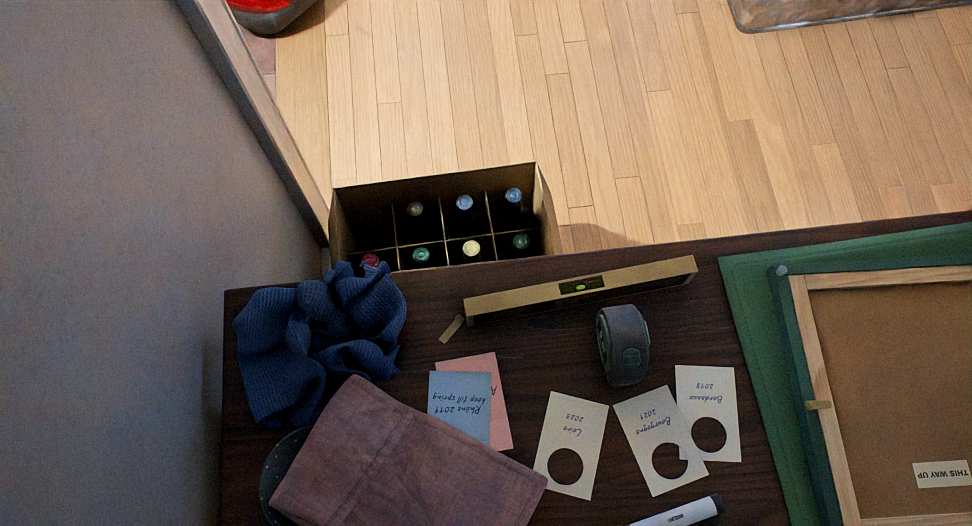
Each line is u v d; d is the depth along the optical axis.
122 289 0.587
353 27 1.811
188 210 0.751
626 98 1.728
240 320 0.698
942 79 1.739
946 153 1.666
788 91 1.731
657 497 0.684
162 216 0.683
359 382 0.696
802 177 1.648
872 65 1.755
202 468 0.714
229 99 0.937
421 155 1.678
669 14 1.816
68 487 0.481
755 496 0.683
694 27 1.801
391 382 0.726
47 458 0.461
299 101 1.734
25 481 0.436
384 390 0.723
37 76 0.497
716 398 0.716
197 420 0.714
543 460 0.696
